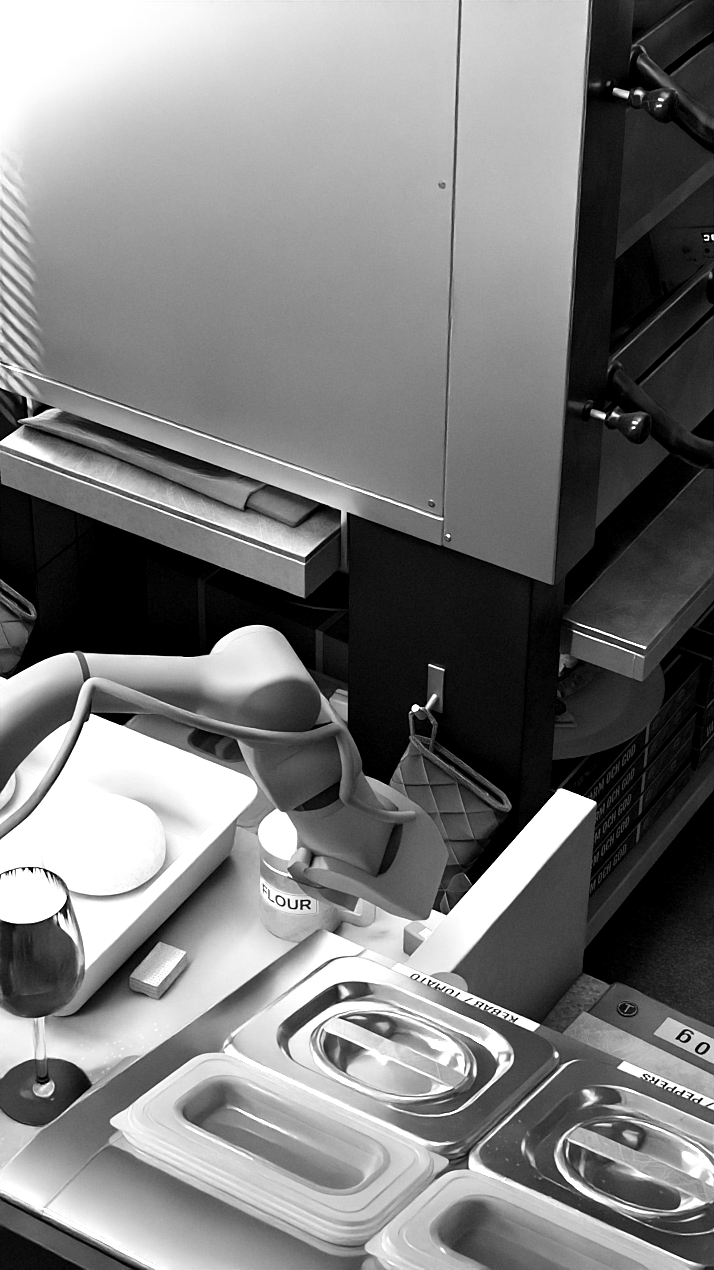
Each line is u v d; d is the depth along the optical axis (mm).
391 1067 1673
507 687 2823
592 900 3305
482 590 2771
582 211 2454
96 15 2650
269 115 2594
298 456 2810
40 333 2932
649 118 2545
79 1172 1507
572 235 2466
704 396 2934
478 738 2887
